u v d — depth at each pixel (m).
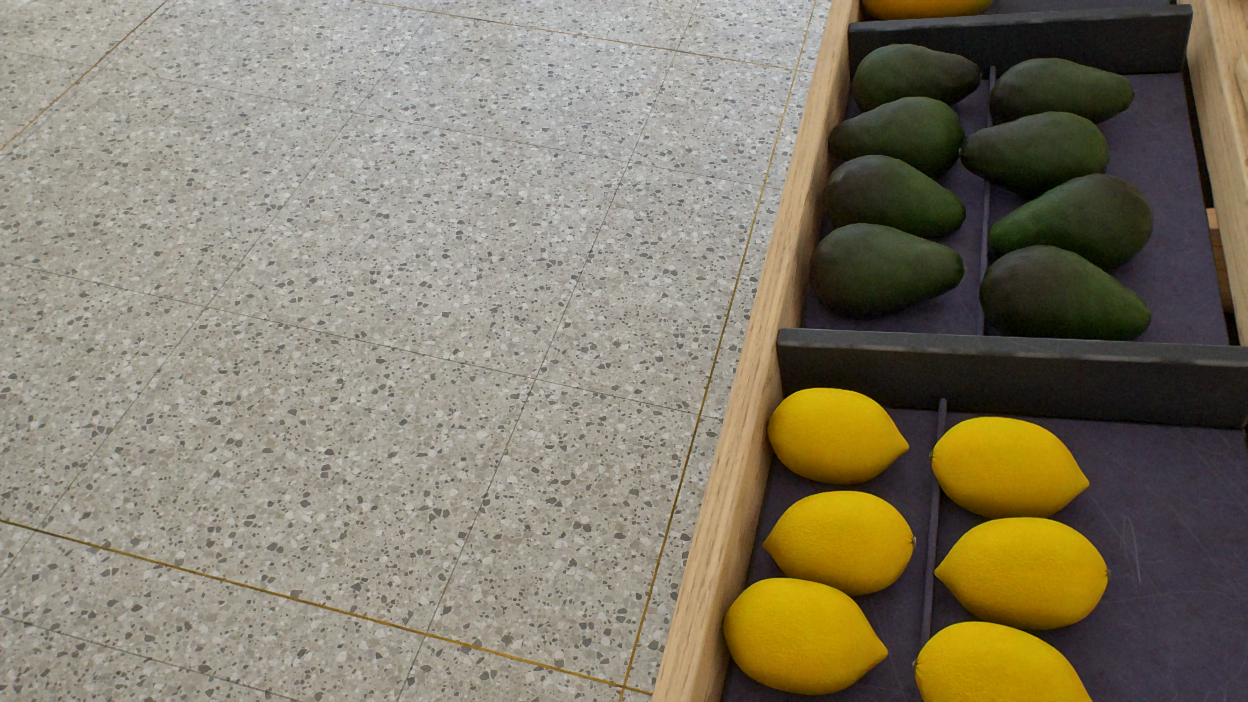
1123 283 0.710
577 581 1.453
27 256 1.884
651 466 1.588
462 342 1.756
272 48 2.361
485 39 2.400
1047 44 0.878
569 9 2.496
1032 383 0.627
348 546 1.485
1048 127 0.748
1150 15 0.839
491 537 1.499
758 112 2.220
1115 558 0.567
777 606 0.526
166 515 1.516
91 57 2.326
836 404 0.613
